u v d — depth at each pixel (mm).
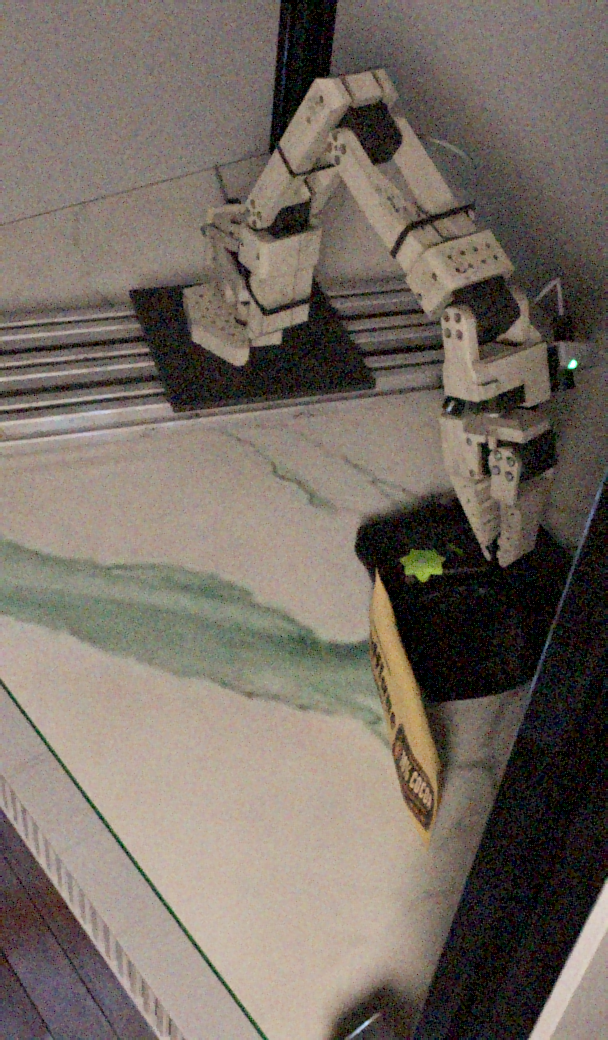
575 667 292
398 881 642
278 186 790
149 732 698
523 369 712
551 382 769
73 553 799
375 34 1120
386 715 690
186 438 898
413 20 1076
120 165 1142
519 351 707
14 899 1468
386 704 689
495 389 694
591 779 305
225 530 829
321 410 928
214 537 823
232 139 1212
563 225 1026
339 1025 582
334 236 1140
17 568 784
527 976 364
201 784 675
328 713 721
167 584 786
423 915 629
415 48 1086
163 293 973
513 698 743
